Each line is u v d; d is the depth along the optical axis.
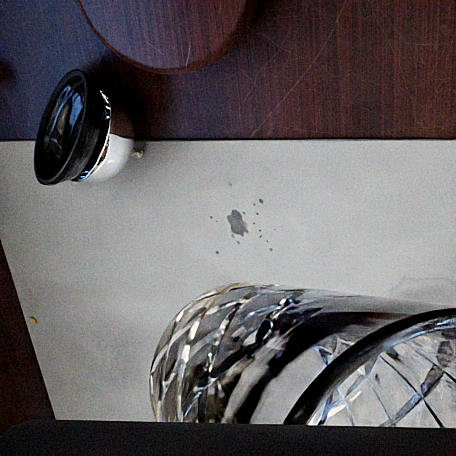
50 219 0.528
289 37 0.399
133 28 0.386
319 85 0.408
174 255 0.505
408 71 0.386
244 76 0.420
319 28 0.391
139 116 0.459
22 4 0.446
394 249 0.442
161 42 0.385
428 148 0.401
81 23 0.439
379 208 0.431
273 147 0.434
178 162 0.463
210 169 0.458
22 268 0.565
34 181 0.514
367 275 0.459
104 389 0.608
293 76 0.410
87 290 0.553
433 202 0.417
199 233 0.487
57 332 0.590
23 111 0.489
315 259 0.466
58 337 0.593
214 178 0.460
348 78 0.400
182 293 0.521
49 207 0.522
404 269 0.447
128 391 0.598
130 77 0.447
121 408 0.613
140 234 0.506
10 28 0.458
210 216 0.477
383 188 0.423
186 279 0.513
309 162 0.431
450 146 0.397
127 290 0.538
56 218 0.525
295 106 0.419
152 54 0.391
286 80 0.413
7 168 0.516
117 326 0.562
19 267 0.566
